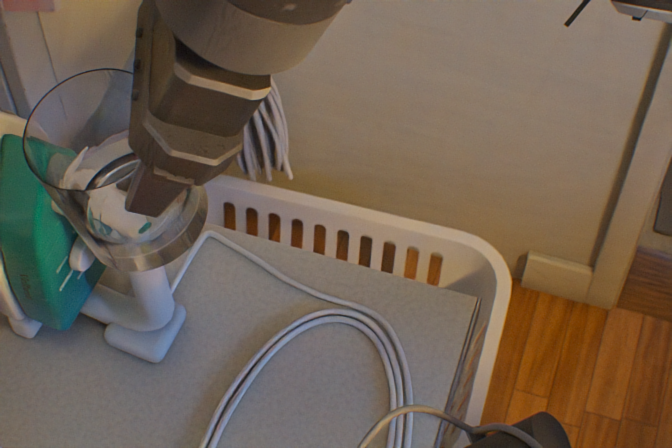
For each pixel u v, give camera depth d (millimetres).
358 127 1985
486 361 1808
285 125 1912
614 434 2036
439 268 2201
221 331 1129
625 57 1675
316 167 2111
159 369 1111
